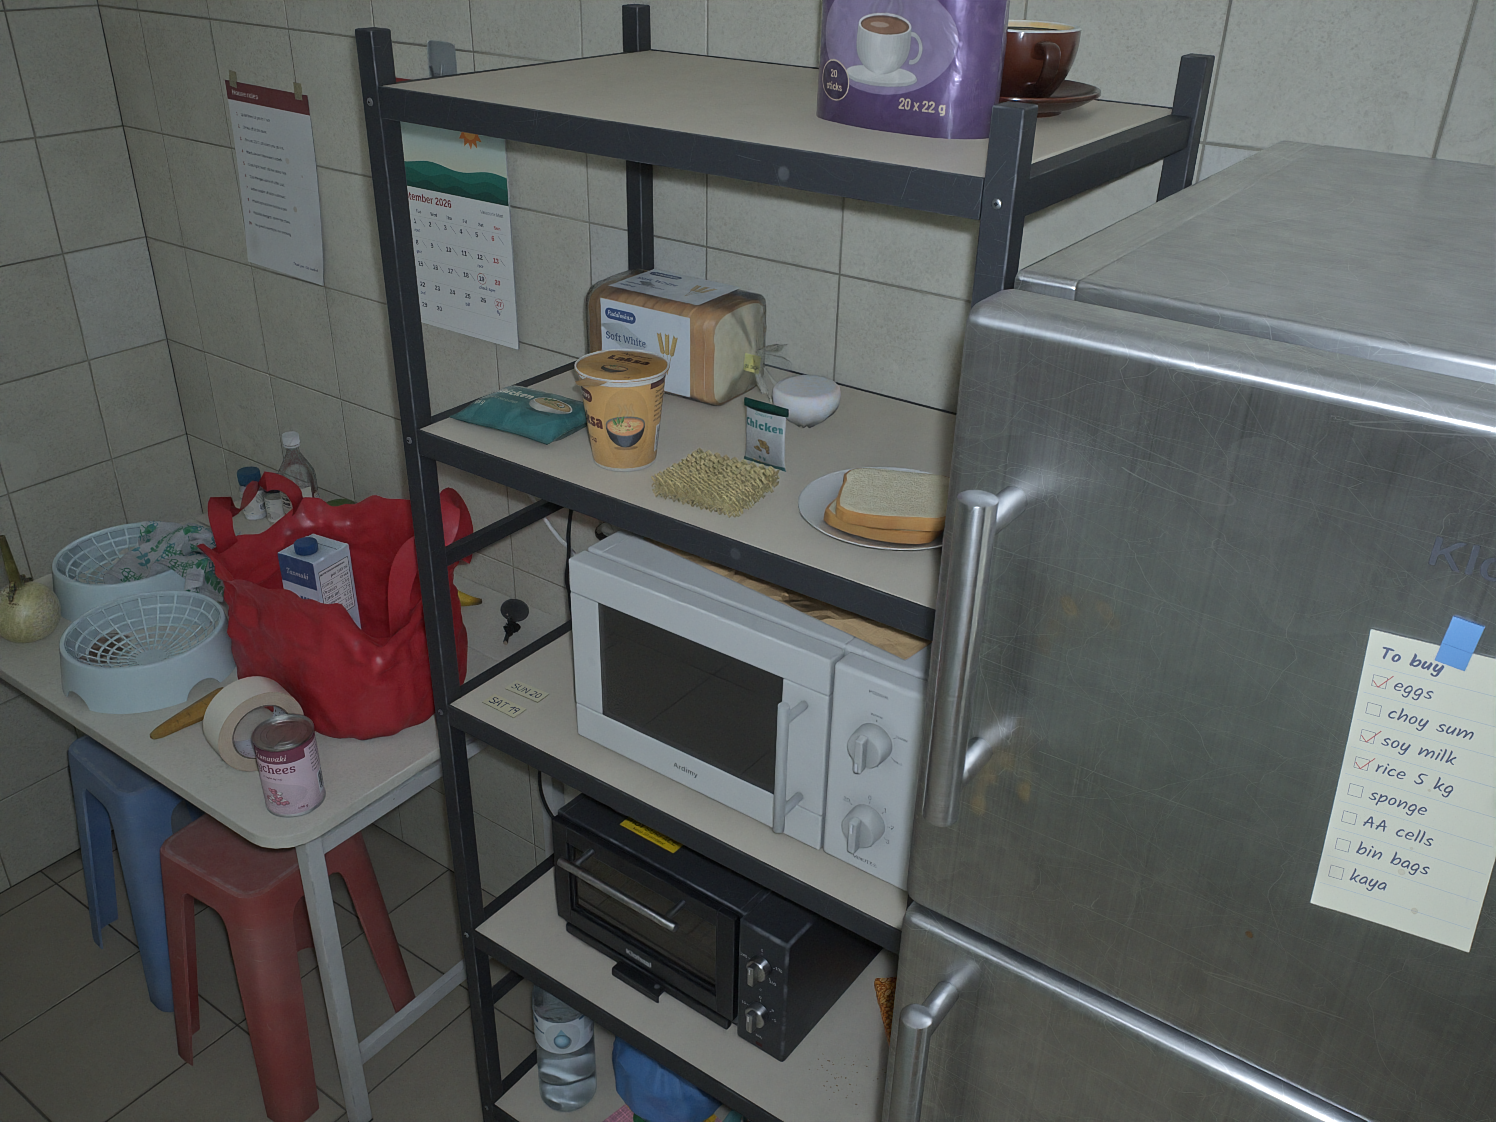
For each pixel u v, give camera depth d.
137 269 2.373
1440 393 0.569
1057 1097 0.866
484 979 1.810
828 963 1.563
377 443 2.185
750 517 1.220
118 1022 2.242
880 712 1.200
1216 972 0.748
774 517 1.221
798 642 1.242
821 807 1.299
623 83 1.274
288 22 1.910
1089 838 0.766
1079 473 0.677
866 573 1.126
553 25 1.617
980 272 0.927
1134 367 0.637
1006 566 0.727
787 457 1.349
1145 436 0.647
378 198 1.286
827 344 1.555
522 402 1.387
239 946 1.938
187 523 2.138
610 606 1.373
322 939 1.856
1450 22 1.061
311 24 1.881
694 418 1.441
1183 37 1.187
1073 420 0.668
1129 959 0.783
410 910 2.499
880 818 1.249
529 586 2.088
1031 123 0.877
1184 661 0.683
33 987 2.308
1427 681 0.609
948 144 1.012
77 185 2.238
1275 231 0.817
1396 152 1.120
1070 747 0.749
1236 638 0.660
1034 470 0.692
